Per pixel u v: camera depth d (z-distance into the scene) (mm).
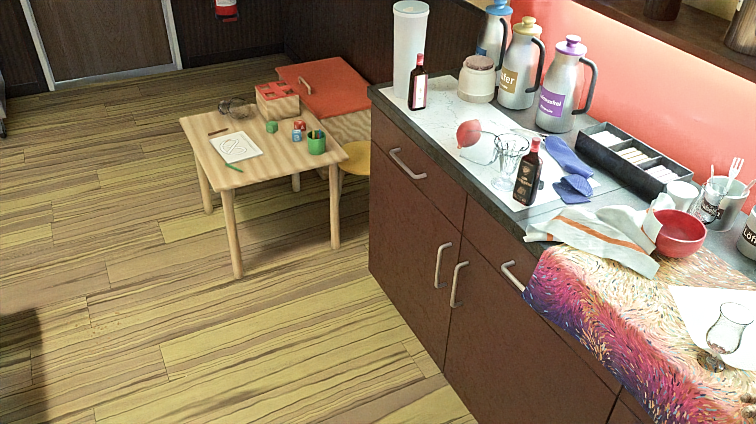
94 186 3130
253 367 2244
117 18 4003
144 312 2448
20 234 2815
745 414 1020
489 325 1711
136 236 2822
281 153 2479
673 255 1336
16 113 3718
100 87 4020
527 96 1897
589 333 1309
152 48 4209
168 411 2089
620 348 1233
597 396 1356
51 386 2160
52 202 3014
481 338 1773
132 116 3721
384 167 2082
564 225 1409
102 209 2978
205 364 2250
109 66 4146
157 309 2462
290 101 2668
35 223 2881
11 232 2825
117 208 2987
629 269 1338
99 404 2106
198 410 2095
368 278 2633
